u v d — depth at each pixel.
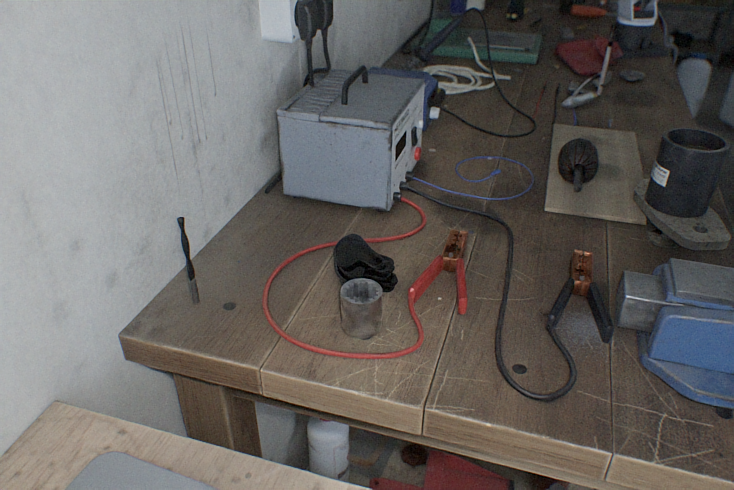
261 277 0.762
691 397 0.595
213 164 0.811
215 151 0.810
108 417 0.575
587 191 0.941
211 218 0.830
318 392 0.619
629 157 1.046
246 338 0.668
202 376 0.665
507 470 1.389
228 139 0.838
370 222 0.875
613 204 0.908
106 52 0.583
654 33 1.775
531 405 0.591
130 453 0.541
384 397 0.598
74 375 0.618
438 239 0.839
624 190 0.945
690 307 0.596
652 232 0.850
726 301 0.582
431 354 0.649
